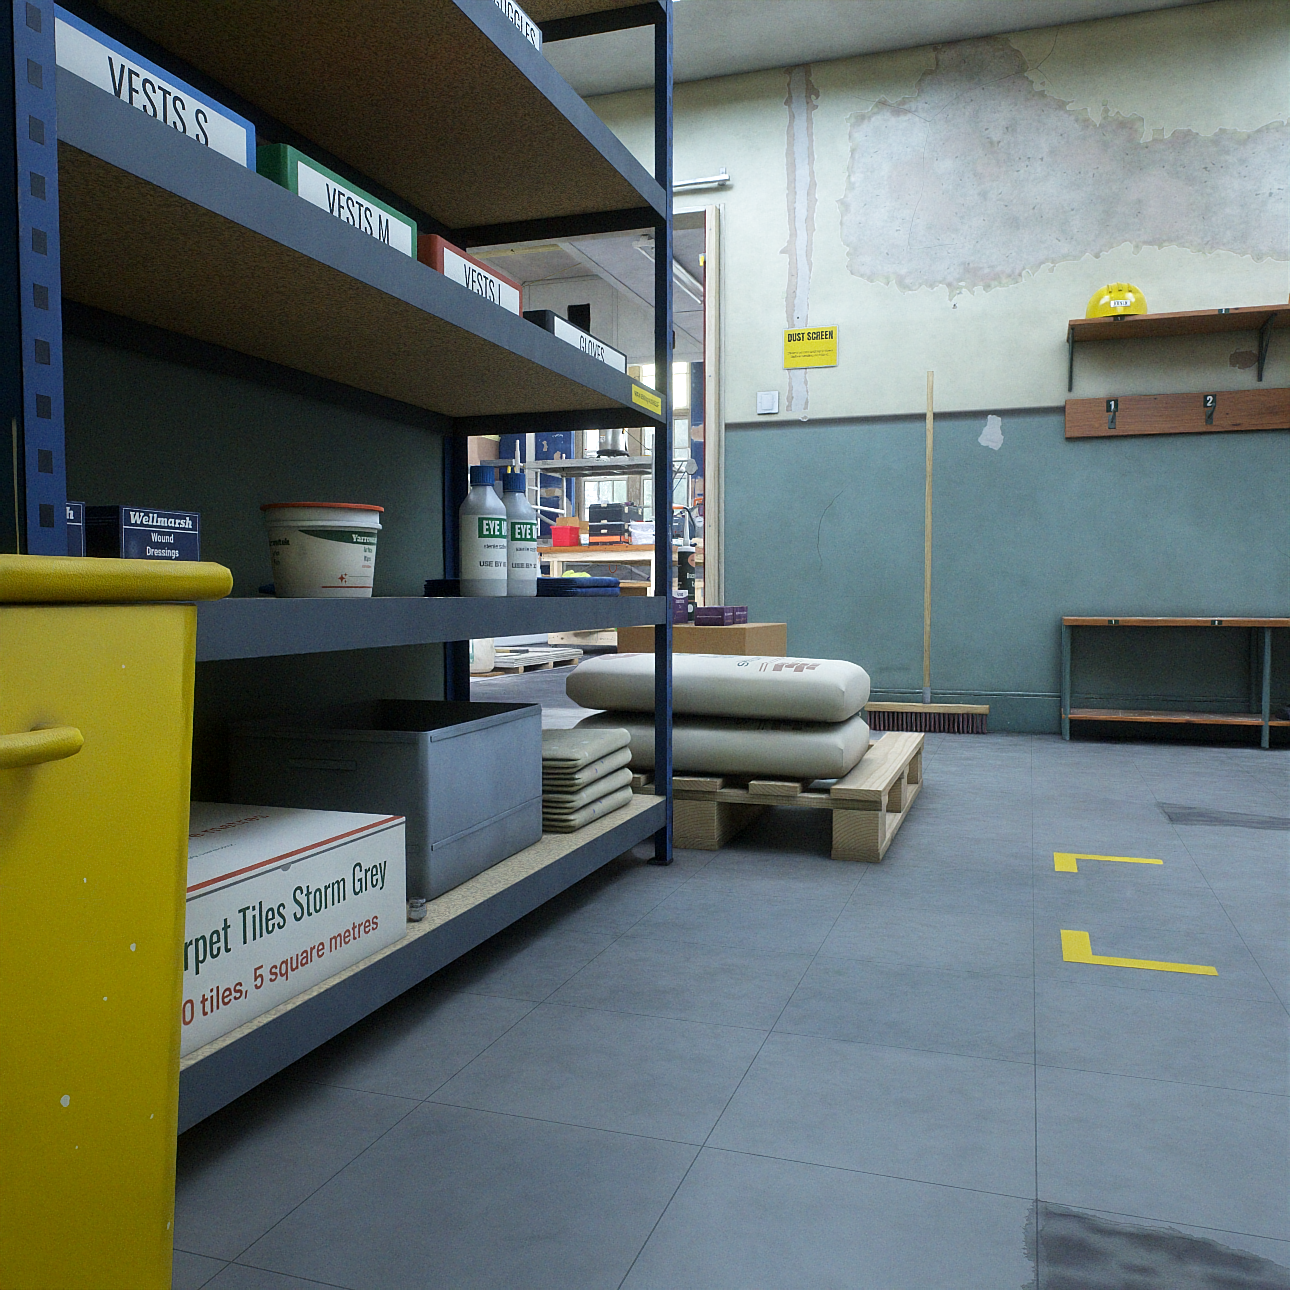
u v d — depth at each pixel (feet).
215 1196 3.245
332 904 3.836
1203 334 13.250
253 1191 3.272
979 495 14.141
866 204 14.419
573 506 50.577
